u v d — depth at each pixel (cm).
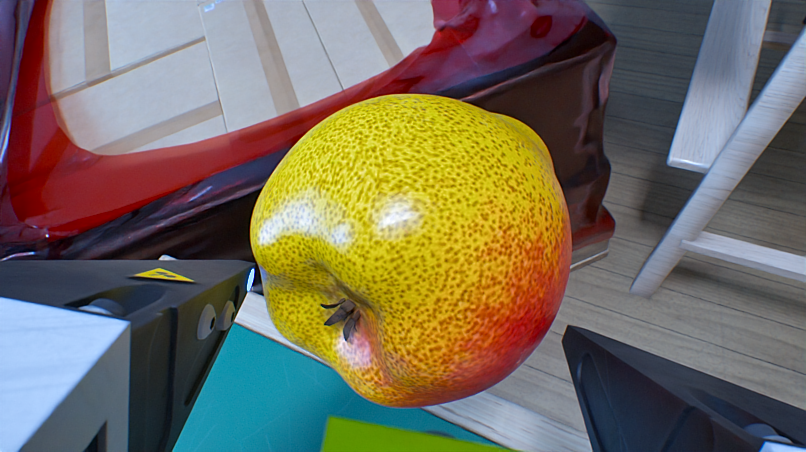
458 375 10.0
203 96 74.2
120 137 72.9
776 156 105.9
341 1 77.8
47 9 94.9
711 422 7.5
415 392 10.8
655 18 133.1
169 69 79.3
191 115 72.1
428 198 9.3
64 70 83.2
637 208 105.9
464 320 9.5
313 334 11.8
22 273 7.7
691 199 74.9
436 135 10.0
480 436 23.7
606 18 136.6
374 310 10.1
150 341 6.9
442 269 9.2
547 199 10.4
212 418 26.6
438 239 9.2
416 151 9.7
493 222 9.5
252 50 75.4
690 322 92.2
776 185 102.6
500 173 9.9
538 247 9.9
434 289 9.3
